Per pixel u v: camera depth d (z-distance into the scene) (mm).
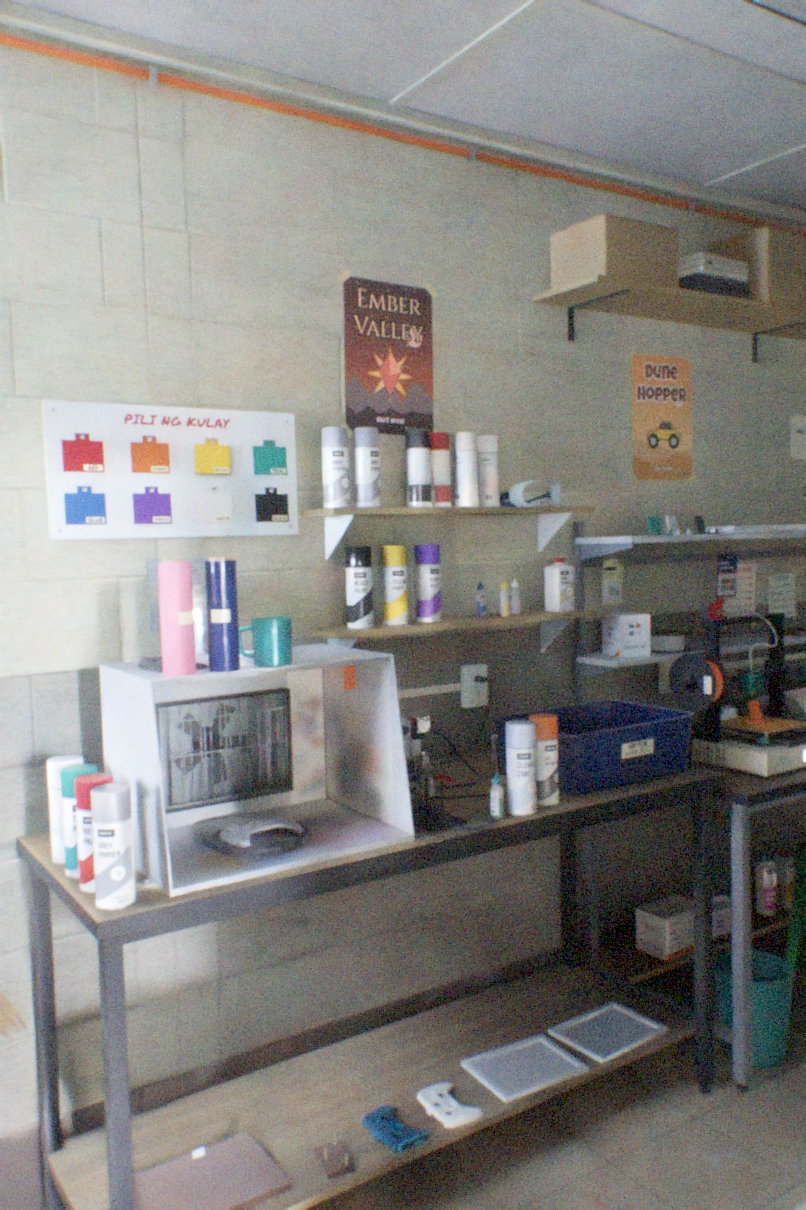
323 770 2324
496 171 2793
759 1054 2698
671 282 2845
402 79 2433
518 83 2472
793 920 3201
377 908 2670
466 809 2251
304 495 2496
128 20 2131
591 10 2129
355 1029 2646
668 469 3233
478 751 2841
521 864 2949
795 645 3650
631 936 3225
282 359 2447
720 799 2568
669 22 2200
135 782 1875
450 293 2722
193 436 2307
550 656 2980
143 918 1682
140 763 1843
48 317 2136
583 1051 2498
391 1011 2709
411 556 2685
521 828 2146
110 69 2172
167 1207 1940
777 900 3421
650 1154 2342
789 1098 2558
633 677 3185
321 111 2480
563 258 2834
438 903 2783
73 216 2156
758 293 3104
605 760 2371
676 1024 2631
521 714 2612
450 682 2776
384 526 2633
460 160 2722
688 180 3188
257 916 2471
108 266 2202
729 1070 2695
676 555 3233
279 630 1903
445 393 2726
